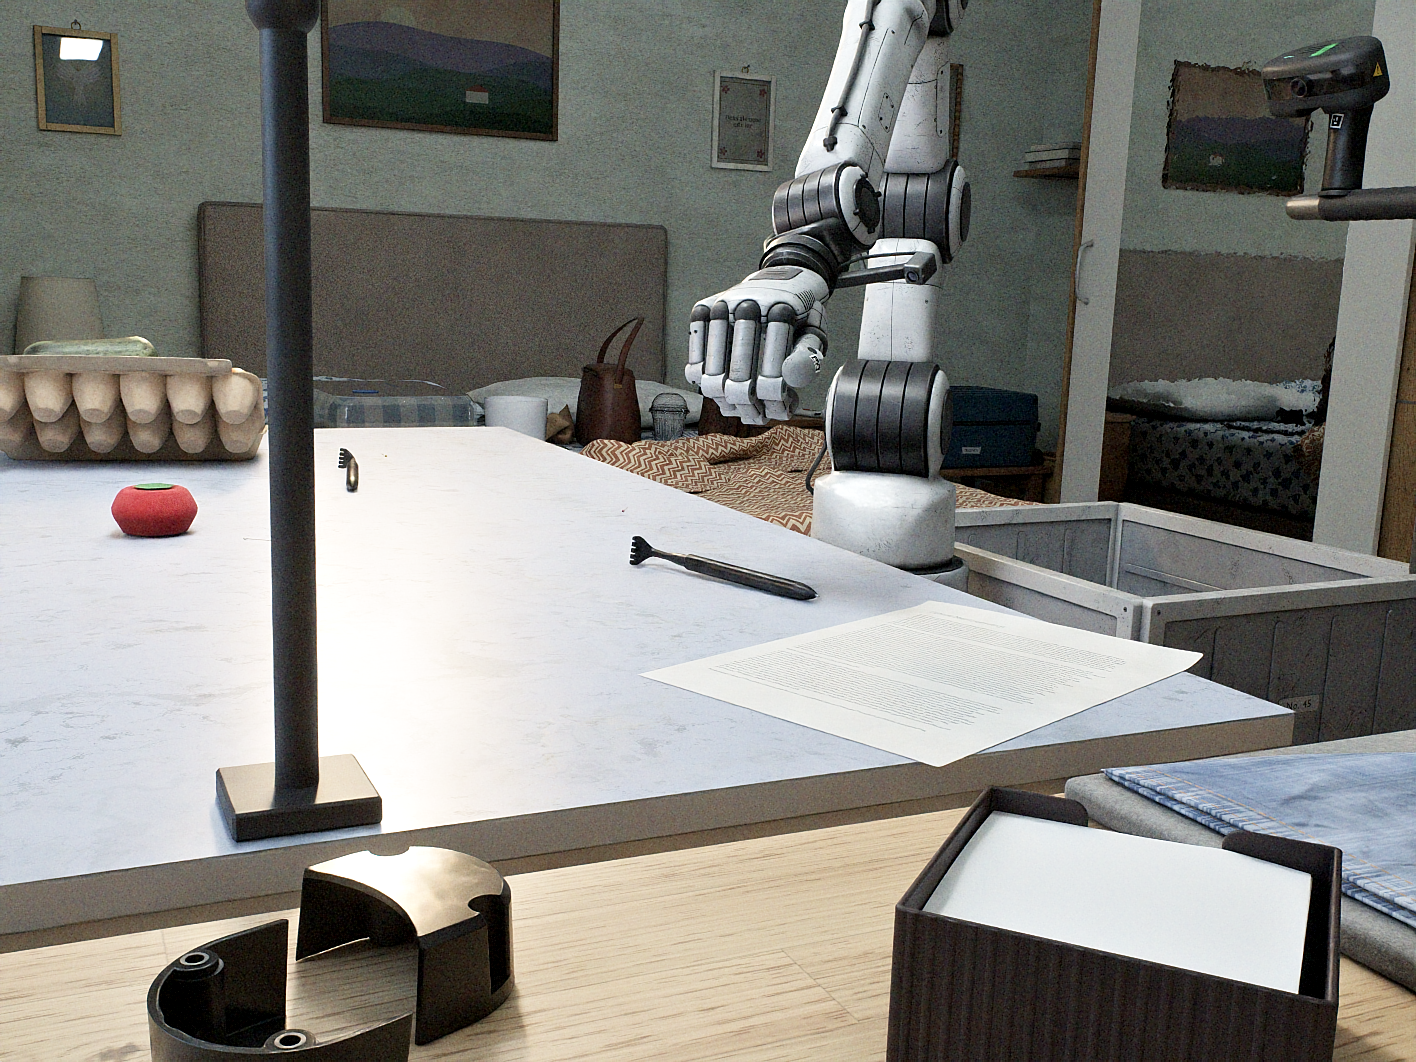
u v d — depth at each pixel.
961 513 1.976
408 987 0.385
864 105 1.260
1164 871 0.374
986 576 1.653
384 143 4.108
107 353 1.582
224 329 3.927
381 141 4.104
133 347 1.599
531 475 1.631
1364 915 0.424
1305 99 1.669
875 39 1.313
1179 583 1.999
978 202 4.993
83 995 0.376
